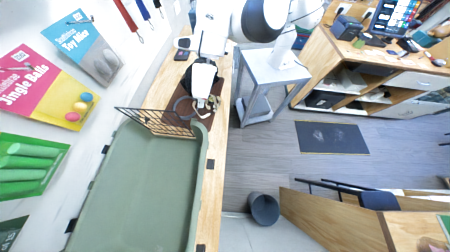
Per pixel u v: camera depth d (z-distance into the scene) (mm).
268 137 1427
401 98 1105
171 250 324
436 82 803
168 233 345
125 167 373
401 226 326
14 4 173
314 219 650
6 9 166
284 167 1265
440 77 756
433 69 737
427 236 309
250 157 1321
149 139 483
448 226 310
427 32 860
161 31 654
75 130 278
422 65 754
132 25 387
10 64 161
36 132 219
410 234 314
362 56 773
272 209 933
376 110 1344
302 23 498
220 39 249
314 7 433
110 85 390
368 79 1040
